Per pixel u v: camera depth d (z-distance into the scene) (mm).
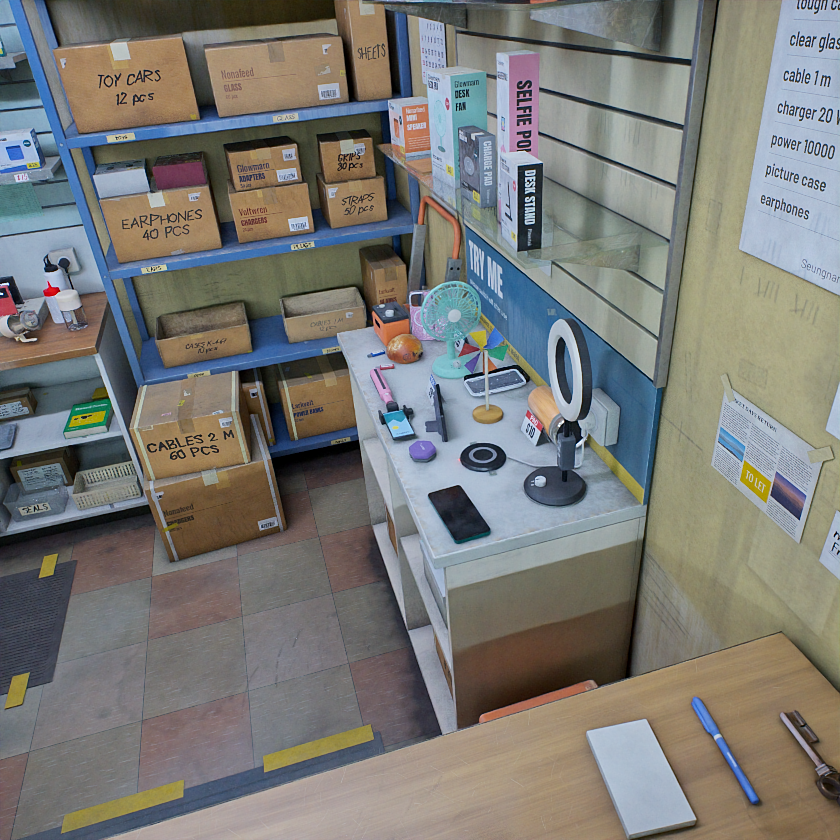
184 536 2543
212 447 2427
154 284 2866
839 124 763
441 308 1755
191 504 2488
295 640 2232
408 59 2318
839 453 866
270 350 2773
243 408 2553
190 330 2896
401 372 1887
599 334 1376
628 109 1119
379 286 2755
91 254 2730
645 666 1532
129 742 1967
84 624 2353
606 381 1397
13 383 2895
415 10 1668
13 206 2568
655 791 819
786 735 879
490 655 1462
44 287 2743
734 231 967
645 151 1098
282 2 2497
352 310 2803
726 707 917
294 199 2528
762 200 898
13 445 2556
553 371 1343
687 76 965
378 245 2961
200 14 2448
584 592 1443
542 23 1339
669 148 1037
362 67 2337
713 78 945
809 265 845
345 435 3003
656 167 1079
